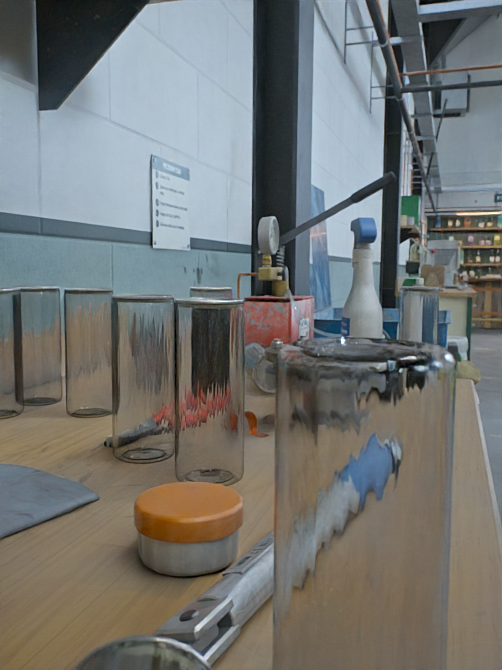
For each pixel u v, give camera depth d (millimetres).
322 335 2323
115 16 964
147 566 376
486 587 360
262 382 909
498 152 13706
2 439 661
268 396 893
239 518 381
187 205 1588
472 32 13656
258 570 328
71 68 993
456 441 666
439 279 5565
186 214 1584
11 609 333
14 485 493
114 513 463
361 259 981
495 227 13836
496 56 13559
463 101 9108
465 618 328
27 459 592
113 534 427
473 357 8118
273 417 766
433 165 10362
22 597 345
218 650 281
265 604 339
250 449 629
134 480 535
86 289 734
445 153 14021
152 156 1396
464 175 13904
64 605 337
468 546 413
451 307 5488
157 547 367
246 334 1709
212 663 277
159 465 576
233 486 522
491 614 332
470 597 349
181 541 360
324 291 2907
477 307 12082
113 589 354
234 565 333
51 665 287
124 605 337
